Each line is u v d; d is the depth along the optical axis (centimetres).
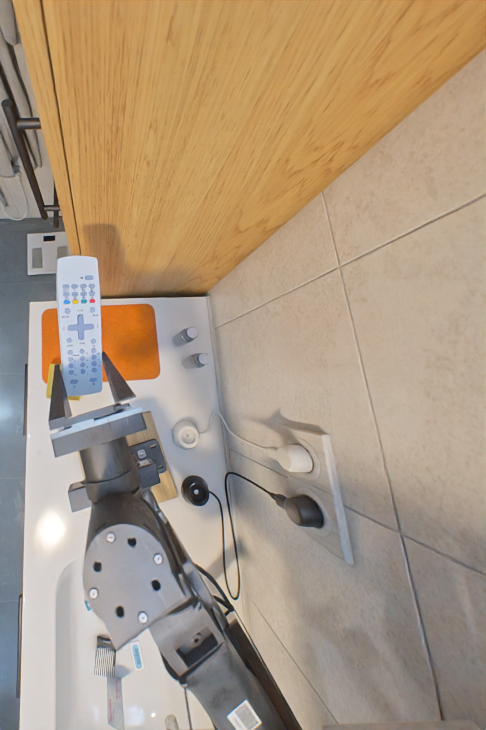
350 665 30.1
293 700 39.8
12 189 142.2
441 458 21.5
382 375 25.8
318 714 35.0
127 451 25.6
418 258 22.6
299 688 38.4
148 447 56.0
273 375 42.0
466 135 19.5
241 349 51.3
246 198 32.8
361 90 20.8
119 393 26.1
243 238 42.0
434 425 21.9
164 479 55.6
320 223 32.4
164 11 16.1
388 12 16.4
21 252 161.9
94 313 30.7
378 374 26.1
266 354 43.7
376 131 24.4
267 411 43.9
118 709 53.3
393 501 25.2
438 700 22.2
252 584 50.0
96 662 59.8
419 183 22.4
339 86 20.5
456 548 20.7
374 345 26.4
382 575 26.3
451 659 21.3
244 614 51.6
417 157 22.4
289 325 38.2
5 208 157.1
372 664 27.6
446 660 21.6
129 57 18.3
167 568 15.9
